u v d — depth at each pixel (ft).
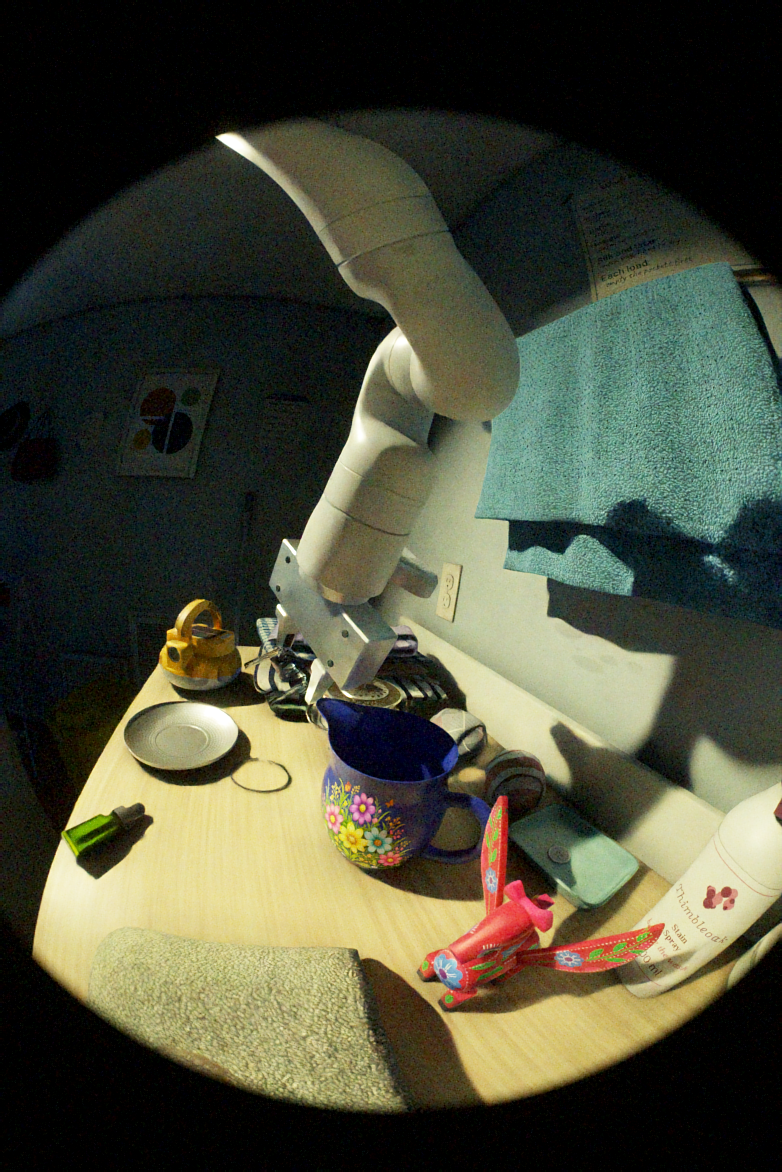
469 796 0.665
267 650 1.571
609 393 0.719
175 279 2.580
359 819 0.634
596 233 0.682
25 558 3.126
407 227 0.282
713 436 0.466
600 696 1.138
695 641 0.786
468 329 0.437
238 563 4.761
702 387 0.452
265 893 0.581
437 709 1.818
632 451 0.689
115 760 0.841
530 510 1.066
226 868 0.620
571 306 1.112
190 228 1.547
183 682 1.388
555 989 0.320
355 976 0.332
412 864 0.769
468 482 2.112
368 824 0.628
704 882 0.268
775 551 0.343
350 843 0.651
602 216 0.571
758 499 0.363
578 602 1.288
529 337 1.002
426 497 0.717
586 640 1.235
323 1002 0.250
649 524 0.667
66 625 3.726
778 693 0.472
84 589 3.793
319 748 1.294
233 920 0.469
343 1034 0.188
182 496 4.197
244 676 1.824
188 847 0.640
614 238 0.609
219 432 4.172
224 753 1.033
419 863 0.775
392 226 0.278
